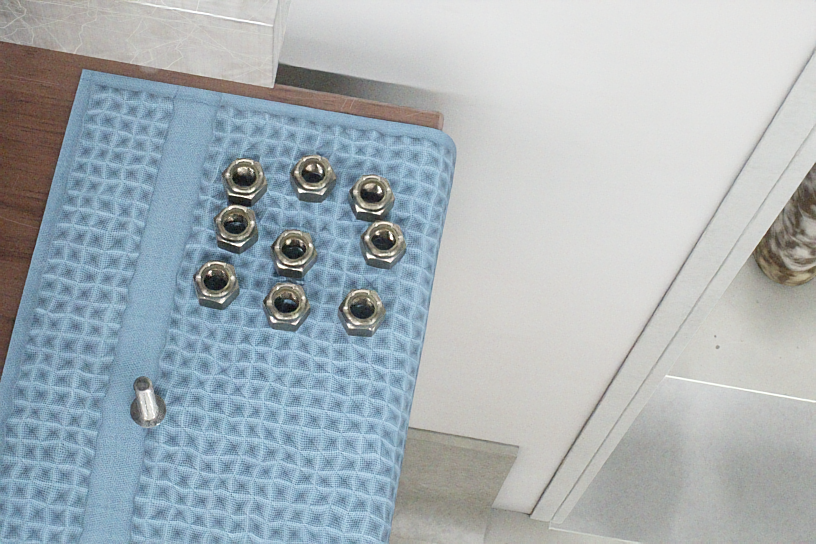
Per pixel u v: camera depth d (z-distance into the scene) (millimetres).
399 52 904
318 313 822
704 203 1013
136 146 850
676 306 1155
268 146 856
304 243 823
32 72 866
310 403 804
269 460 792
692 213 1028
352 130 863
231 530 778
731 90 886
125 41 430
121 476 784
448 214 1086
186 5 412
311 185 832
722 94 891
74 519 775
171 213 838
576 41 865
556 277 1153
